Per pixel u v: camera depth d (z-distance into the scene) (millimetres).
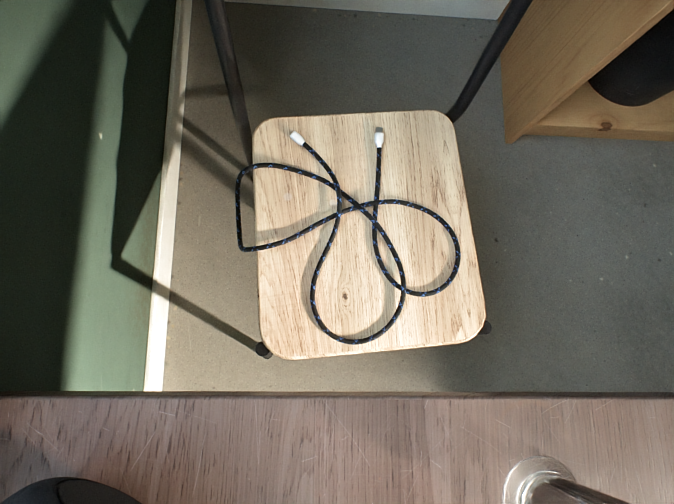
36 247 540
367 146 685
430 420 345
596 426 355
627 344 1133
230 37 516
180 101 1113
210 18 482
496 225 1162
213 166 1129
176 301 1063
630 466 351
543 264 1153
